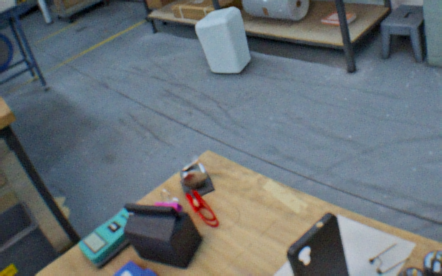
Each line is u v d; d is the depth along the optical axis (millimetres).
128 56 4019
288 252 433
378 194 1681
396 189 1676
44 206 1726
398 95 2354
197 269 609
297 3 3254
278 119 2449
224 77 3135
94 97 3300
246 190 782
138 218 639
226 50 3068
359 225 627
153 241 603
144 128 2682
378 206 1614
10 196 1811
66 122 2974
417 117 2111
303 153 2095
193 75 3290
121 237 677
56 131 2865
